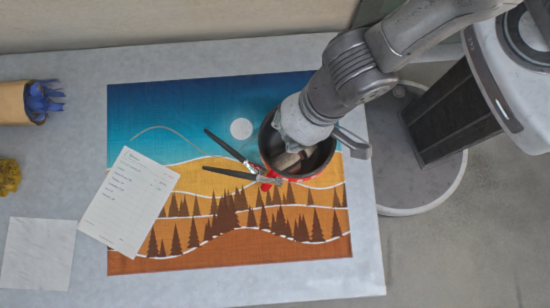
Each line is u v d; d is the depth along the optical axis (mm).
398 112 1676
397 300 1783
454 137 1327
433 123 1432
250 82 1068
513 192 1865
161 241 996
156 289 977
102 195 1015
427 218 1845
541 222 1841
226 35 1119
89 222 1003
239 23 1062
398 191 1627
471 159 1893
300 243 995
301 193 1017
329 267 986
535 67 669
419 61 1978
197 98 1061
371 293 975
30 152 1037
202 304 971
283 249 993
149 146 1038
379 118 1680
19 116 970
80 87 1068
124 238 997
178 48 1086
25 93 986
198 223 1004
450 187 1630
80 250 994
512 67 671
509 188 1869
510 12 684
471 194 1864
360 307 1778
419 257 1815
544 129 653
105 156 1035
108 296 975
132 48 1087
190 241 996
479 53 706
